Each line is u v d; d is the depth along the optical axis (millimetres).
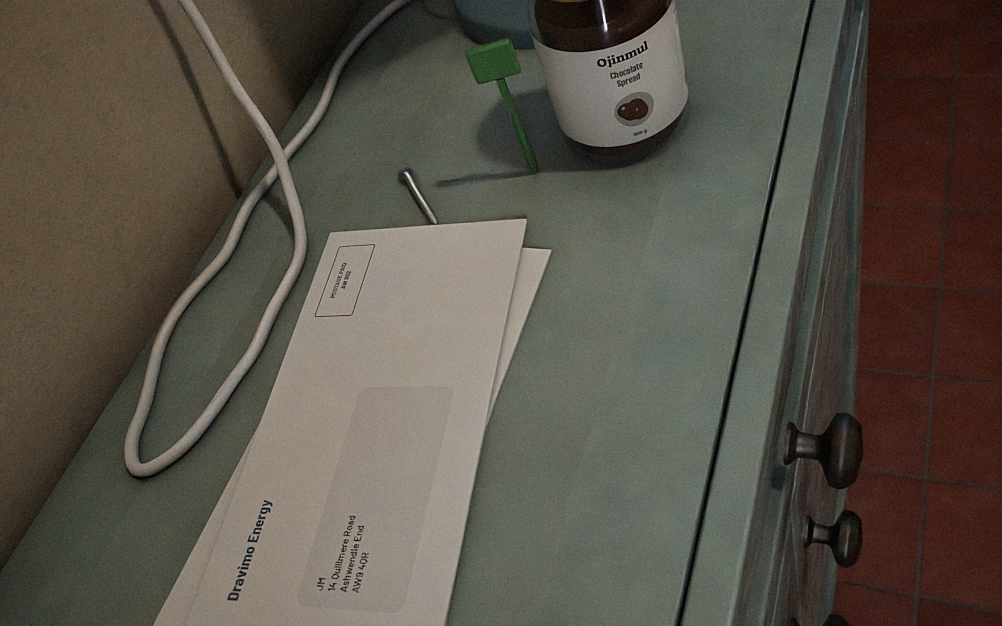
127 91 468
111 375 475
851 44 614
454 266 448
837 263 610
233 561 378
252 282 488
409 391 408
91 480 432
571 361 399
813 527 553
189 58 505
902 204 1410
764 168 437
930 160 1447
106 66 455
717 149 454
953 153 1444
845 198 624
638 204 445
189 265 519
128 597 386
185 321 483
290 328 458
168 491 415
